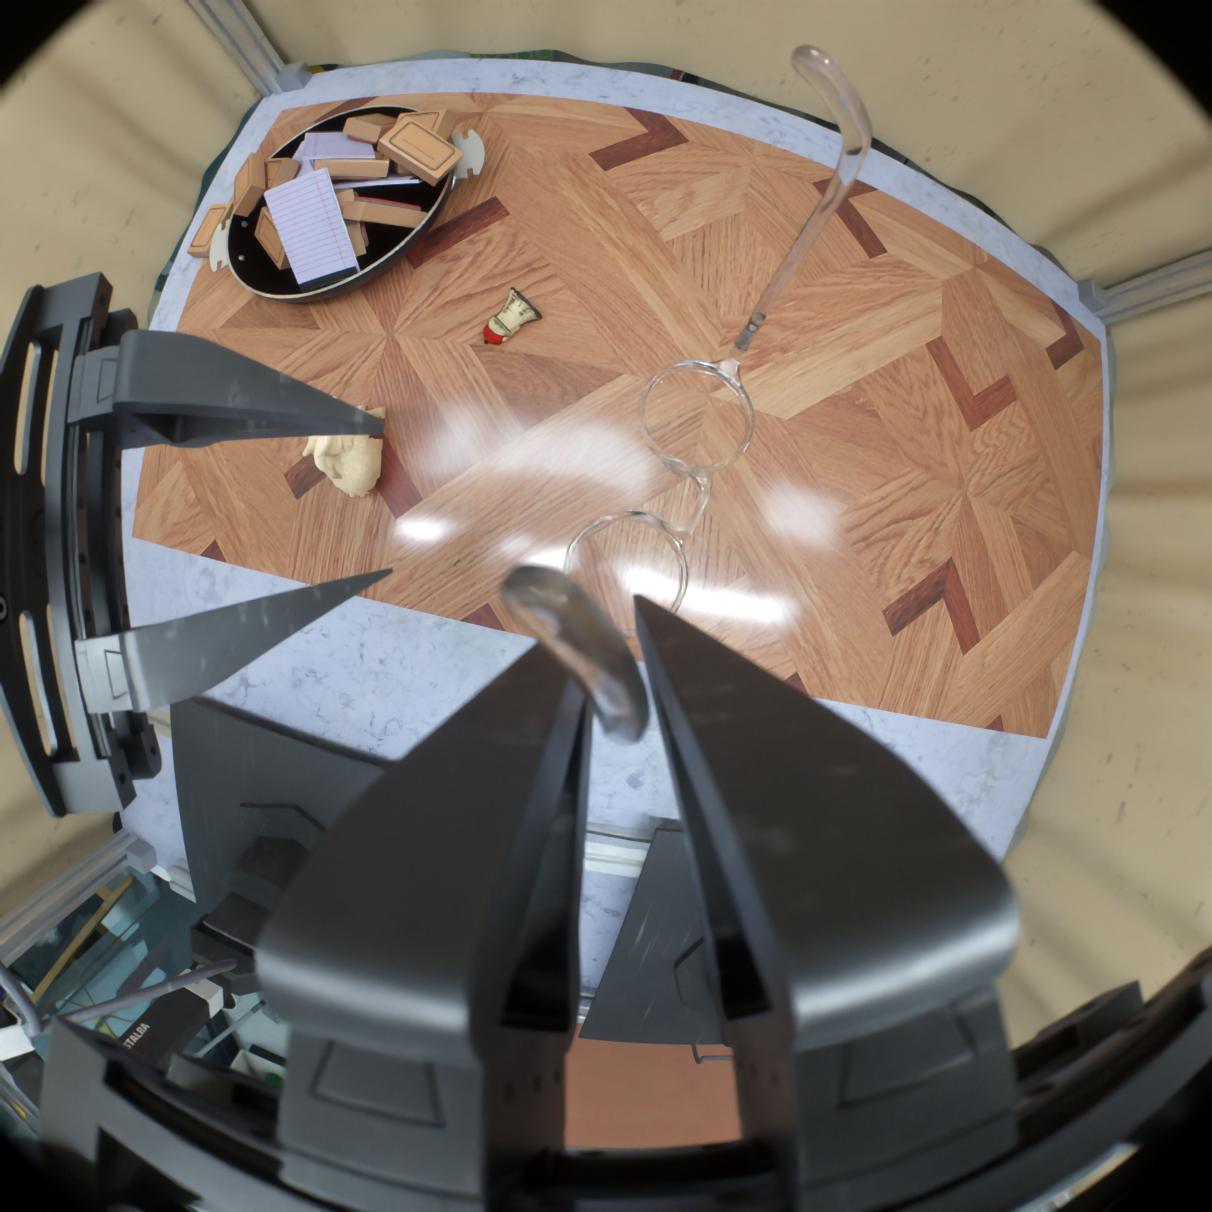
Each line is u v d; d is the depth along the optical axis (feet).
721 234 1.414
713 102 1.312
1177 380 1.059
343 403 0.386
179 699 0.294
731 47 1.061
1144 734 1.218
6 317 0.650
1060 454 1.537
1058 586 1.620
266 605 0.349
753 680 0.194
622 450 1.521
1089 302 1.377
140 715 0.356
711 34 1.022
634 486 1.538
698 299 1.452
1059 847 1.537
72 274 0.874
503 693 0.211
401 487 1.520
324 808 1.515
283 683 1.605
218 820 1.523
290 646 1.587
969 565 1.597
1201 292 0.723
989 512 1.569
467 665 1.609
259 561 1.538
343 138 1.090
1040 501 1.566
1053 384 1.491
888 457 1.536
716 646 0.226
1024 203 1.191
